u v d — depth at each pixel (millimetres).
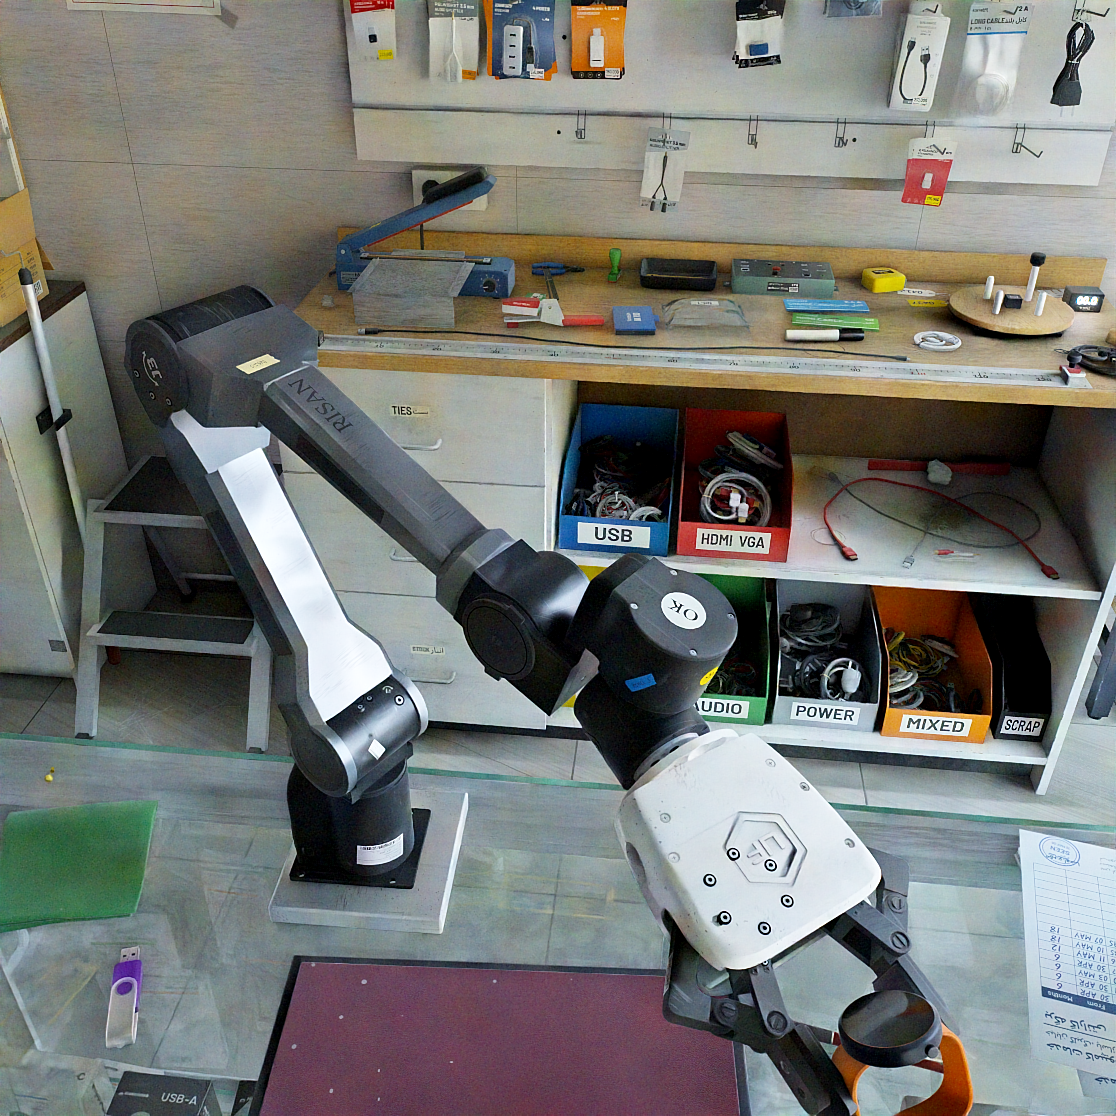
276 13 2044
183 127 2178
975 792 2244
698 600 550
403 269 2026
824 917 508
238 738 2362
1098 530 2009
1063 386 1753
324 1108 693
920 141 1960
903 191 2094
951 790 2248
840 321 1976
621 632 540
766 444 2277
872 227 2137
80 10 2079
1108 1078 716
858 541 2110
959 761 2279
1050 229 2103
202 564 2772
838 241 2159
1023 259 2122
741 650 2455
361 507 631
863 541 2110
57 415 2252
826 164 2053
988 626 2317
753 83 1991
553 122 2066
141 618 2352
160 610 2749
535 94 2042
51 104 2182
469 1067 717
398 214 2052
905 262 2150
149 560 2766
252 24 2059
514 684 610
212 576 2691
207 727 2390
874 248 2150
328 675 753
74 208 2295
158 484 2394
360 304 1941
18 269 2185
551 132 2076
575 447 2213
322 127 2148
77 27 2097
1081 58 1864
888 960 519
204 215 2272
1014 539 2120
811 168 2060
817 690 2351
